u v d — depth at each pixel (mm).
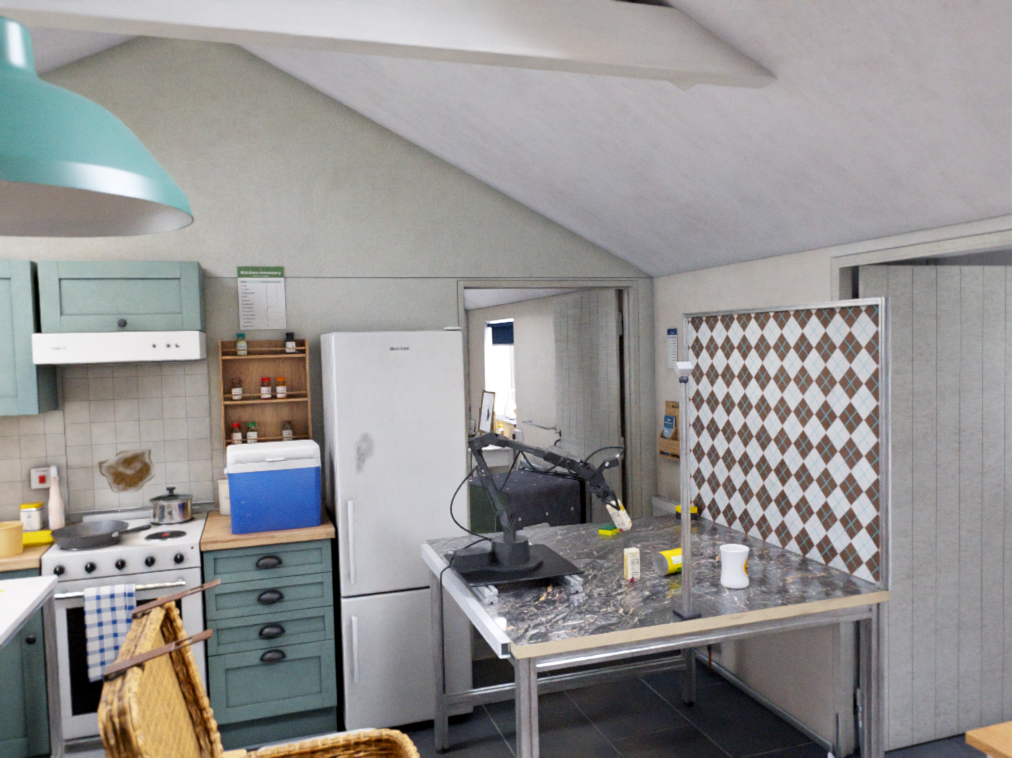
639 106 2577
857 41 1850
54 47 3190
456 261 3954
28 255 3371
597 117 2777
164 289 3254
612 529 3141
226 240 3614
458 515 3337
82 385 3448
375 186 3814
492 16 1864
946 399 3078
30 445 3395
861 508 2482
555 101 2796
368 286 3824
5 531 2884
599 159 3114
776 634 3386
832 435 2595
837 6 1769
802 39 1925
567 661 2076
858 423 2479
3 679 2885
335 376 3156
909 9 1688
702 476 3379
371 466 3214
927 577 3085
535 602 2356
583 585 2507
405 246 3871
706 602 2316
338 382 3159
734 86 2169
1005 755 1685
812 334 2669
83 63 3405
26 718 2914
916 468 3046
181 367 3570
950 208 2373
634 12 1977
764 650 3473
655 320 4298
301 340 3731
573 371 4997
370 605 3237
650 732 3274
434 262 3920
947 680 3139
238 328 3646
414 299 3896
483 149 3543
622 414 4737
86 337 3040
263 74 3634
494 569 2538
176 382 3566
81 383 3446
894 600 3039
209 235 3591
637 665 3410
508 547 2559
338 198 3762
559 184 3561
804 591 2392
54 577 2787
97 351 3054
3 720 2891
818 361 2646
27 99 692
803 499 2749
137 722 880
